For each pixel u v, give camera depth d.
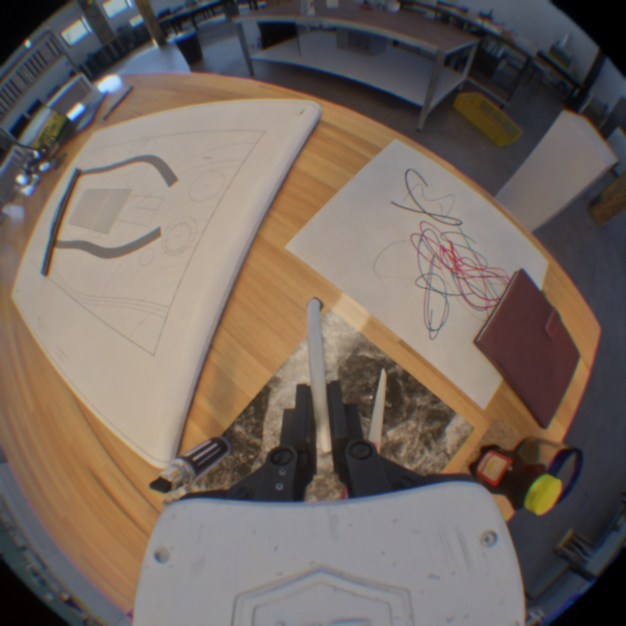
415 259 0.321
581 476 0.859
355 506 0.052
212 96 0.436
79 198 0.392
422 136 1.504
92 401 0.278
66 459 0.295
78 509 0.269
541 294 0.279
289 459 0.086
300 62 1.508
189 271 0.292
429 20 0.935
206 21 2.916
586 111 1.419
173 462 0.189
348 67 1.449
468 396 0.281
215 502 0.055
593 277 1.185
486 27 0.722
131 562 0.242
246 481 0.081
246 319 0.322
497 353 0.271
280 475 0.078
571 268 1.224
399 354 0.300
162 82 0.503
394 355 0.300
